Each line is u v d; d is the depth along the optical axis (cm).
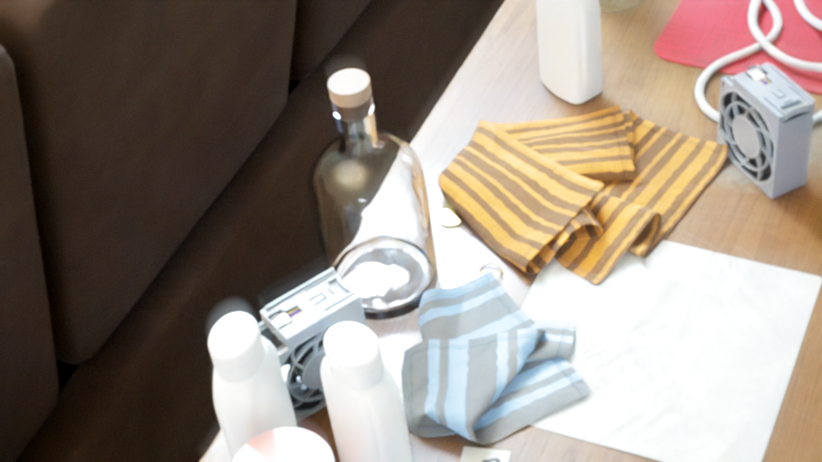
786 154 115.3
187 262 169.9
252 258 176.8
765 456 98.8
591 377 105.9
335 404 94.3
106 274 151.7
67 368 186.1
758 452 99.0
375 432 92.9
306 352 103.3
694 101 129.0
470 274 115.5
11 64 116.8
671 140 125.0
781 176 116.8
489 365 105.3
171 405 165.6
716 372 104.9
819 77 129.3
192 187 165.3
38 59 121.7
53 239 140.4
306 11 183.9
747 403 102.4
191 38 146.7
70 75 125.2
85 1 122.8
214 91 158.7
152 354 161.1
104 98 133.4
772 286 110.7
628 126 125.2
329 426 105.2
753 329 107.6
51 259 142.9
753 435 100.2
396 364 109.1
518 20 141.4
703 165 122.0
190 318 166.4
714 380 104.3
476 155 124.1
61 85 125.3
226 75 160.4
